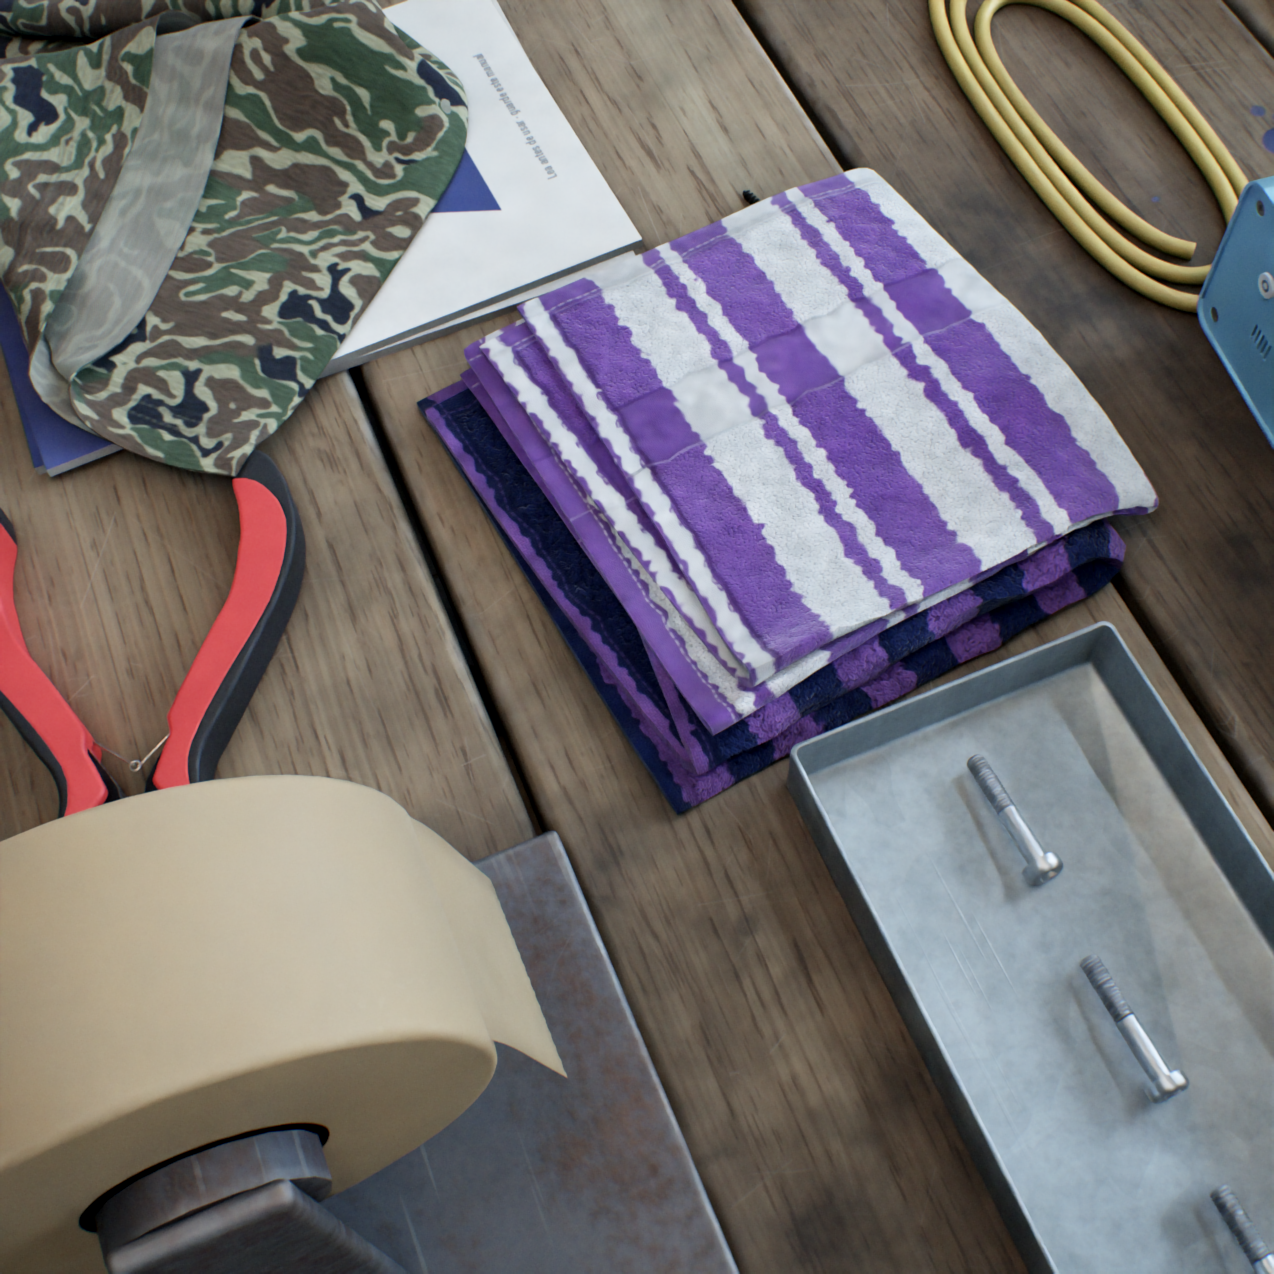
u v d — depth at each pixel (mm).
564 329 525
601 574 486
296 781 273
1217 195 570
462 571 508
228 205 574
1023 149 581
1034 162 579
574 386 513
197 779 458
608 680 478
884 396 506
